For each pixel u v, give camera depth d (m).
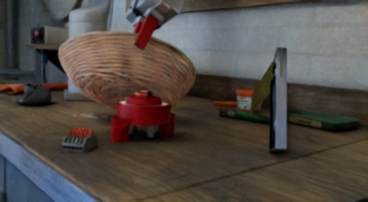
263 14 0.907
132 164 0.377
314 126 0.646
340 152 0.477
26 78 2.139
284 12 0.860
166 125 0.515
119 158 0.396
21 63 2.416
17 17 2.446
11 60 2.413
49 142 0.449
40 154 0.398
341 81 0.760
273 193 0.315
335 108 0.750
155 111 0.469
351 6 0.739
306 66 0.821
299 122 0.671
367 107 0.701
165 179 0.337
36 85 0.758
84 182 0.318
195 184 0.330
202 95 1.056
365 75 0.723
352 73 0.742
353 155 0.464
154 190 0.308
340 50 0.760
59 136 0.483
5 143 0.484
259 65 0.922
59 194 0.344
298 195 0.313
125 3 1.400
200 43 1.086
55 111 0.679
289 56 0.854
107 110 0.724
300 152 0.465
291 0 0.822
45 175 0.372
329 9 0.775
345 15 0.749
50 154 0.398
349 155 0.463
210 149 0.457
